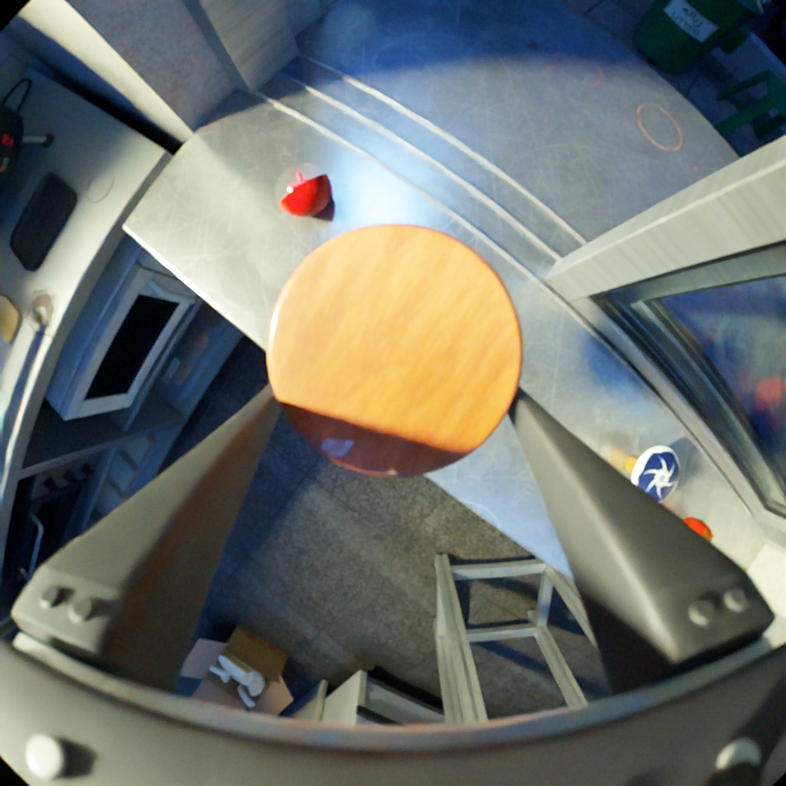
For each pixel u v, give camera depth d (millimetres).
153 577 52
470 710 619
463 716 627
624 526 63
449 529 1358
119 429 853
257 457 107
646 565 53
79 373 586
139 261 572
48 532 778
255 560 1367
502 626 1399
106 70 230
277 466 1335
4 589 624
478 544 1364
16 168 376
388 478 1341
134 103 334
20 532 605
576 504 76
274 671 1266
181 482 75
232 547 1361
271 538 1358
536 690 1438
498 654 1412
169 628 52
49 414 662
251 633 1390
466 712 615
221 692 1280
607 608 57
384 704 1190
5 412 411
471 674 732
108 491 1169
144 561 53
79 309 430
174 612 55
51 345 410
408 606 1385
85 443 705
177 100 265
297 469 1336
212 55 251
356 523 1354
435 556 1340
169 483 74
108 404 729
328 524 1353
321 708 1246
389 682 1420
